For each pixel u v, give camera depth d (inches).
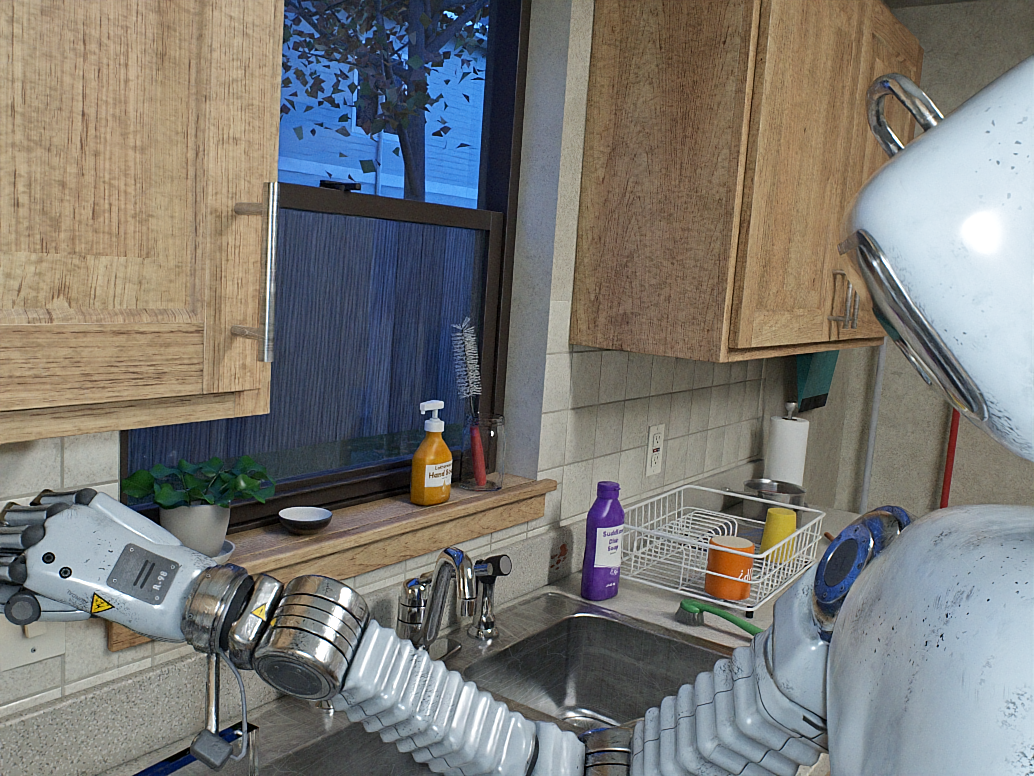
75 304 25.20
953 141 12.11
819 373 108.36
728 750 25.38
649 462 81.78
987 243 11.71
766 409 103.97
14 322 23.66
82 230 24.80
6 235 23.22
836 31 69.58
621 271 65.79
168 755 42.57
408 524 55.20
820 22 66.66
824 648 22.97
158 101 26.12
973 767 12.20
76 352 25.09
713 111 60.98
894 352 124.72
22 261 23.69
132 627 25.62
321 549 49.69
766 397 103.46
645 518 81.21
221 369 28.97
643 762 27.45
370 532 52.66
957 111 12.74
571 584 70.00
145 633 25.77
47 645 38.74
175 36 26.39
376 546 54.06
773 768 25.36
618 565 67.57
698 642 60.35
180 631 26.01
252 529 51.26
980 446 119.32
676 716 27.43
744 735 24.92
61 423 25.81
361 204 55.15
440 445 58.82
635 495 81.02
